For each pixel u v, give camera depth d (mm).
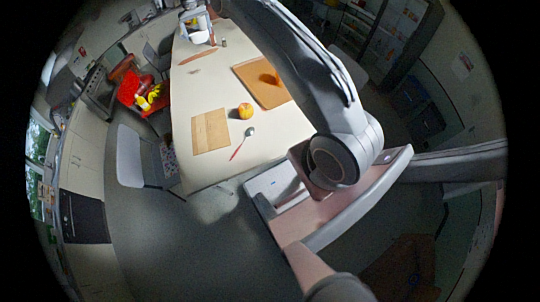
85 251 458
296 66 194
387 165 282
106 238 894
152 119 1547
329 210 272
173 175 869
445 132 1006
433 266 449
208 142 623
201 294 943
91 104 1013
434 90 966
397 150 304
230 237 1157
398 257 704
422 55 869
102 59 1102
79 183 730
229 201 1259
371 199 238
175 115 679
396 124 1584
